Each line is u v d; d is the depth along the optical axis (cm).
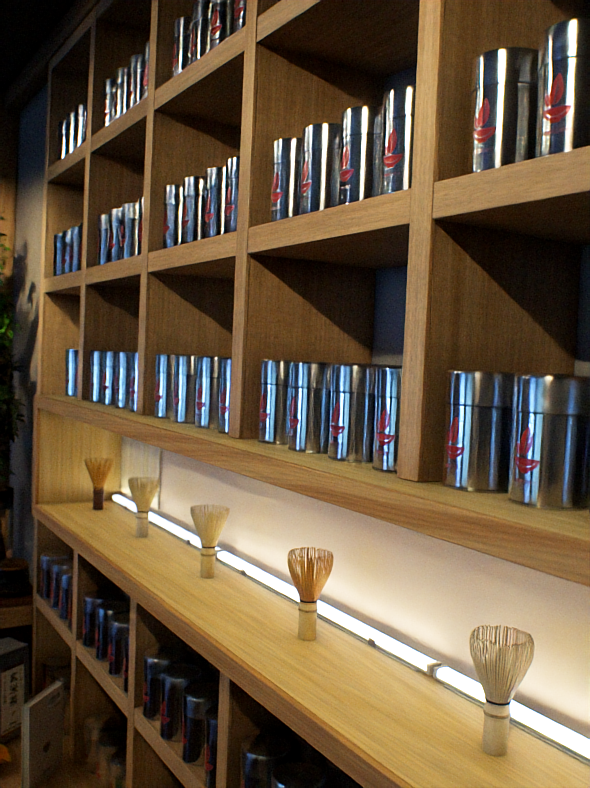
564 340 80.5
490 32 72.4
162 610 109.4
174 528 150.4
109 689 145.2
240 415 101.2
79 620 164.0
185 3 130.1
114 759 148.0
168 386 126.2
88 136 159.5
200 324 135.7
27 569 204.3
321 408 89.4
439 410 72.1
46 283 187.4
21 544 224.9
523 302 77.0
